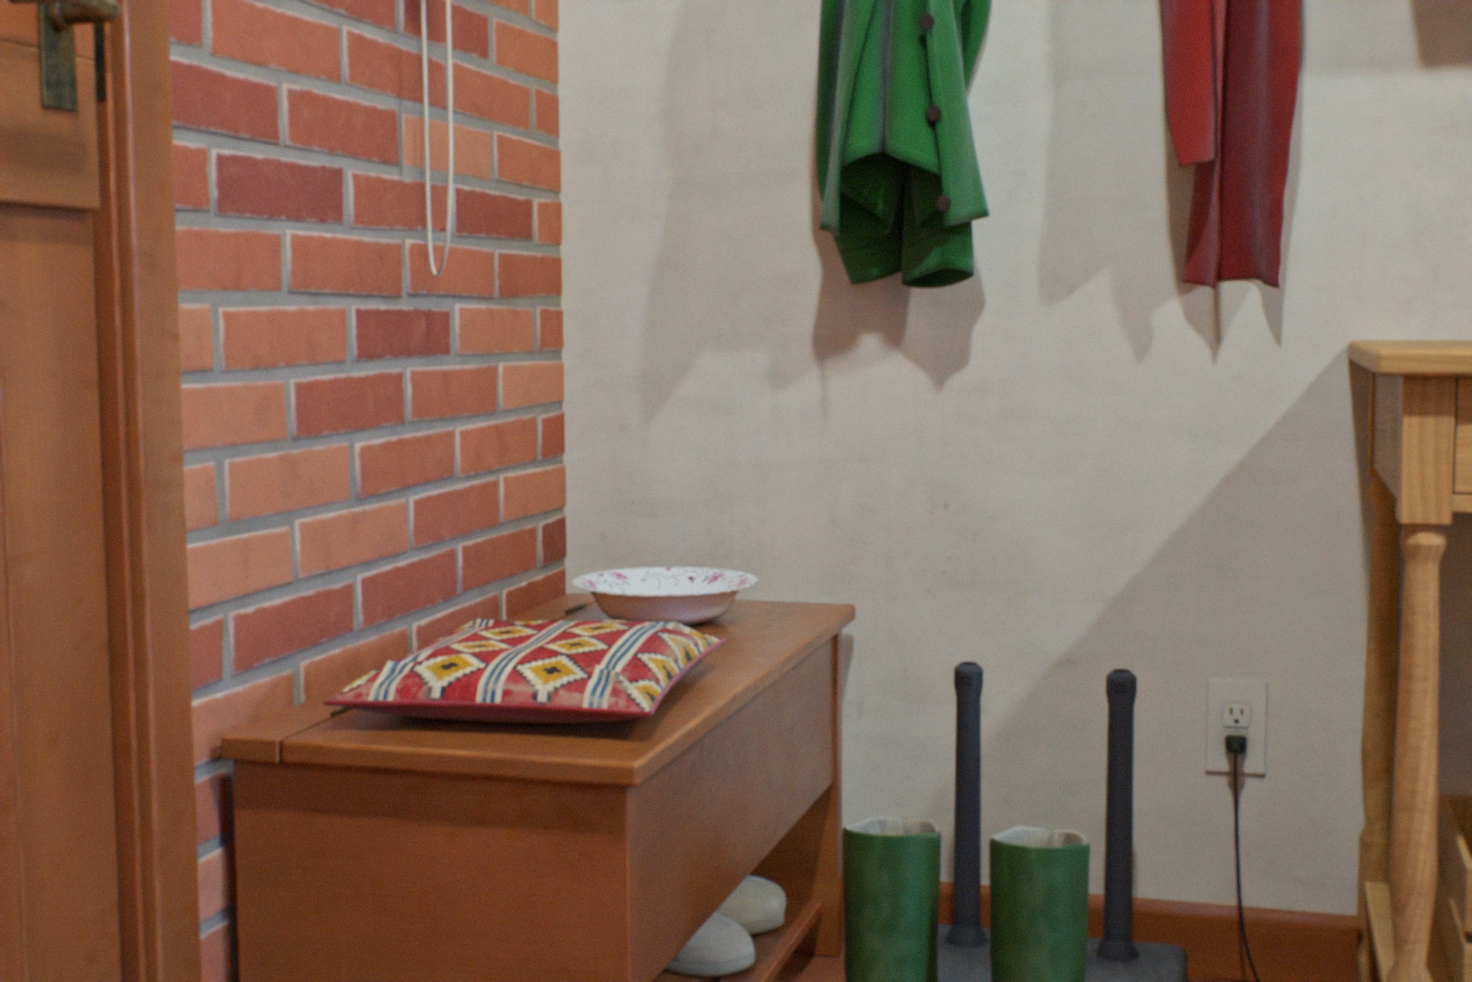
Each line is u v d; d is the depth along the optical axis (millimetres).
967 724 2150
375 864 1605
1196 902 2278
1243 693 2234
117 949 1529
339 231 1848
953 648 2335
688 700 1756
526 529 2337
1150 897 2294
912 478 2329
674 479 2419
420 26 2011
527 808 1559
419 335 2026
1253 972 2193
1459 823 1975
